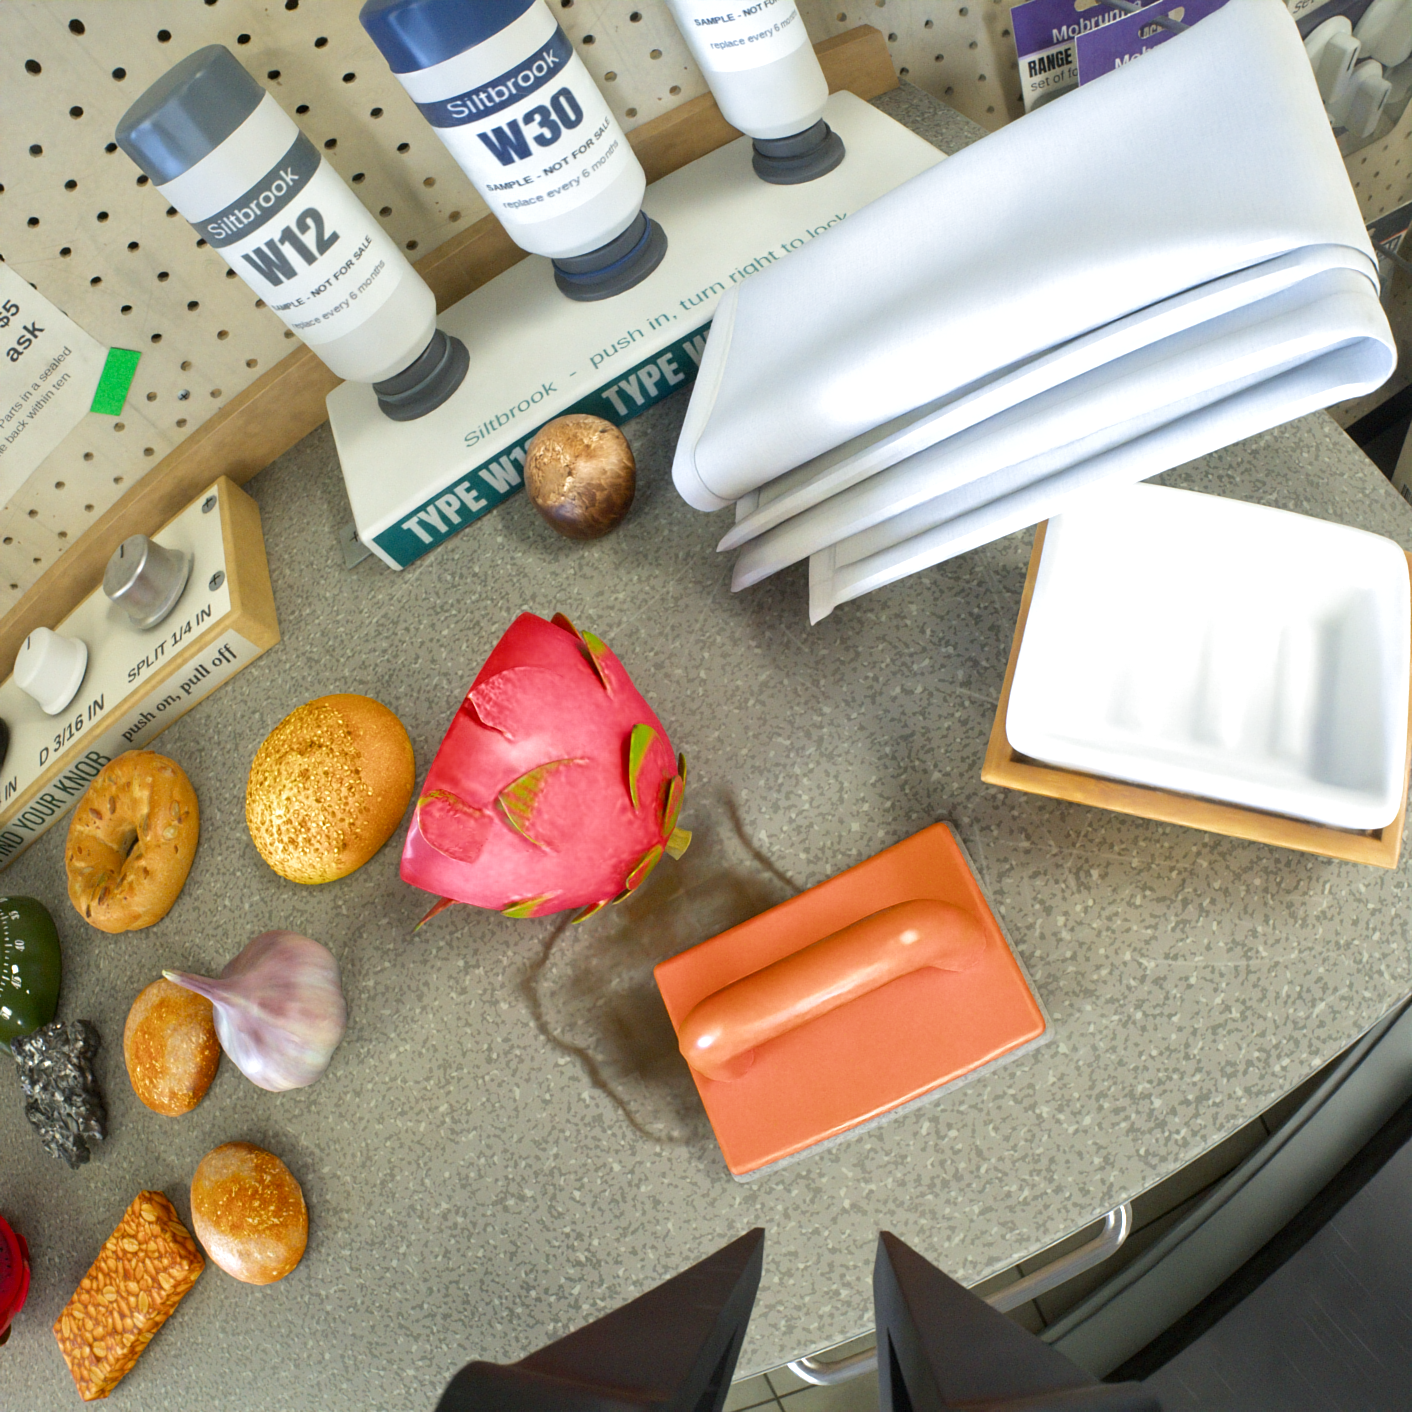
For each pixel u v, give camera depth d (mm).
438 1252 294
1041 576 255
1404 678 201
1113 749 230
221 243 304
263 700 422
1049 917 267
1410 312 802
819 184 377
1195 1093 230
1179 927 250
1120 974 252
